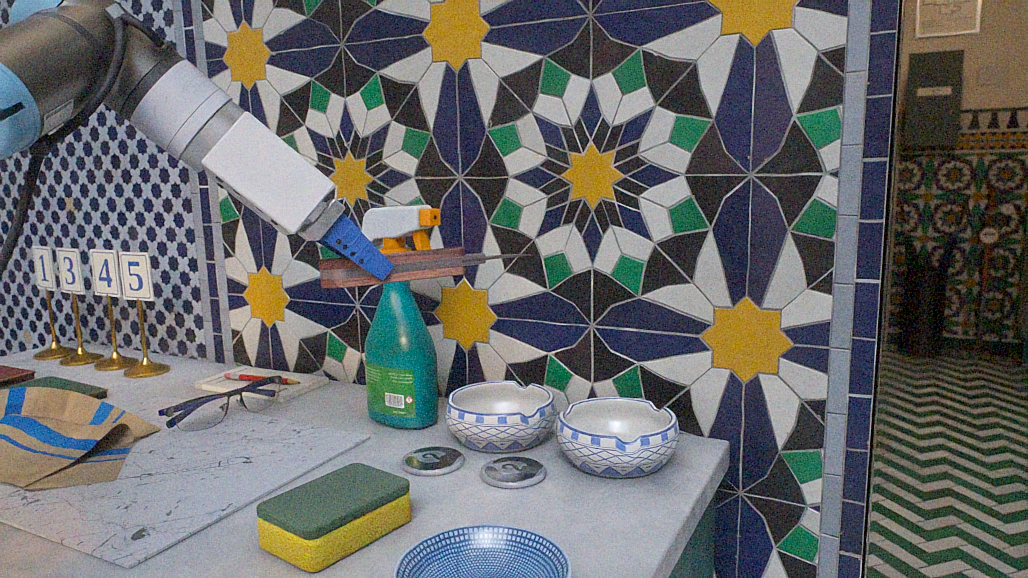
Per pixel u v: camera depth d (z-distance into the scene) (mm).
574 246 733
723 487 703
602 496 584
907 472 2580
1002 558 2024
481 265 787
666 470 630
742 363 675
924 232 4171
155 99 516
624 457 596
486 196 771
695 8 642
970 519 2241
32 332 1210
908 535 2156
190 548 518
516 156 747
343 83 832
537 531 531
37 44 451
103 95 486
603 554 498
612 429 694
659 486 599
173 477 631
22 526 550
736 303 668
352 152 843
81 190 1087
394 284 730
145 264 936
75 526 548
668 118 669
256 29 879
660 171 681
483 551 482
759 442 680
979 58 3920
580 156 715
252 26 881
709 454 661
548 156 730
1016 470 2576
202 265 992
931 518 2253
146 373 946
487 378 808
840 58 597
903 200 4193
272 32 868
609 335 732
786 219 636
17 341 1235
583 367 751
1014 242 3980
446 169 788
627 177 696
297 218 541
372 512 517
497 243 774
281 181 535
